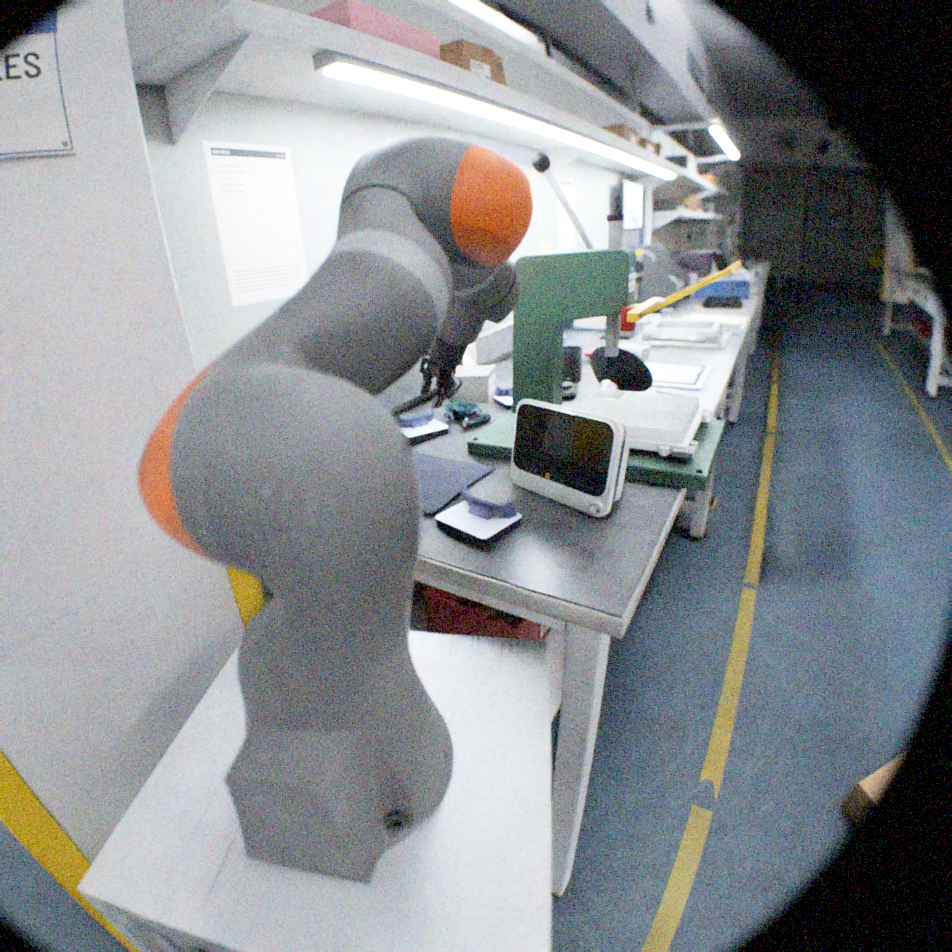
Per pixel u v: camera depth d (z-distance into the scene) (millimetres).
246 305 985
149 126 760
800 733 1238
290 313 432
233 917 416
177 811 520
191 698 832
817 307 7230
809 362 4450
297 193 1027
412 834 477
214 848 479
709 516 2292
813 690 1353
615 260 947
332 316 432
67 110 519
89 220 577
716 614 1715
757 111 6873
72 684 663
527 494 902
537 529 792
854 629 1526
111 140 573
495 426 1155
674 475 853
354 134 1116
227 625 868
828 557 1889
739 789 1140
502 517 798
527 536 777
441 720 560
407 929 397
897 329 5240
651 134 3021
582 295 1014
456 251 597
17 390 553
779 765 1171
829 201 9386
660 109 4034
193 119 816
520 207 552
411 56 831
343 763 420
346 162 1115
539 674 646
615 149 1809
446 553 760
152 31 716
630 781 1220
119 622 708
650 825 1107
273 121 942
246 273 970
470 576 713
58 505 615
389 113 1154
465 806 498
